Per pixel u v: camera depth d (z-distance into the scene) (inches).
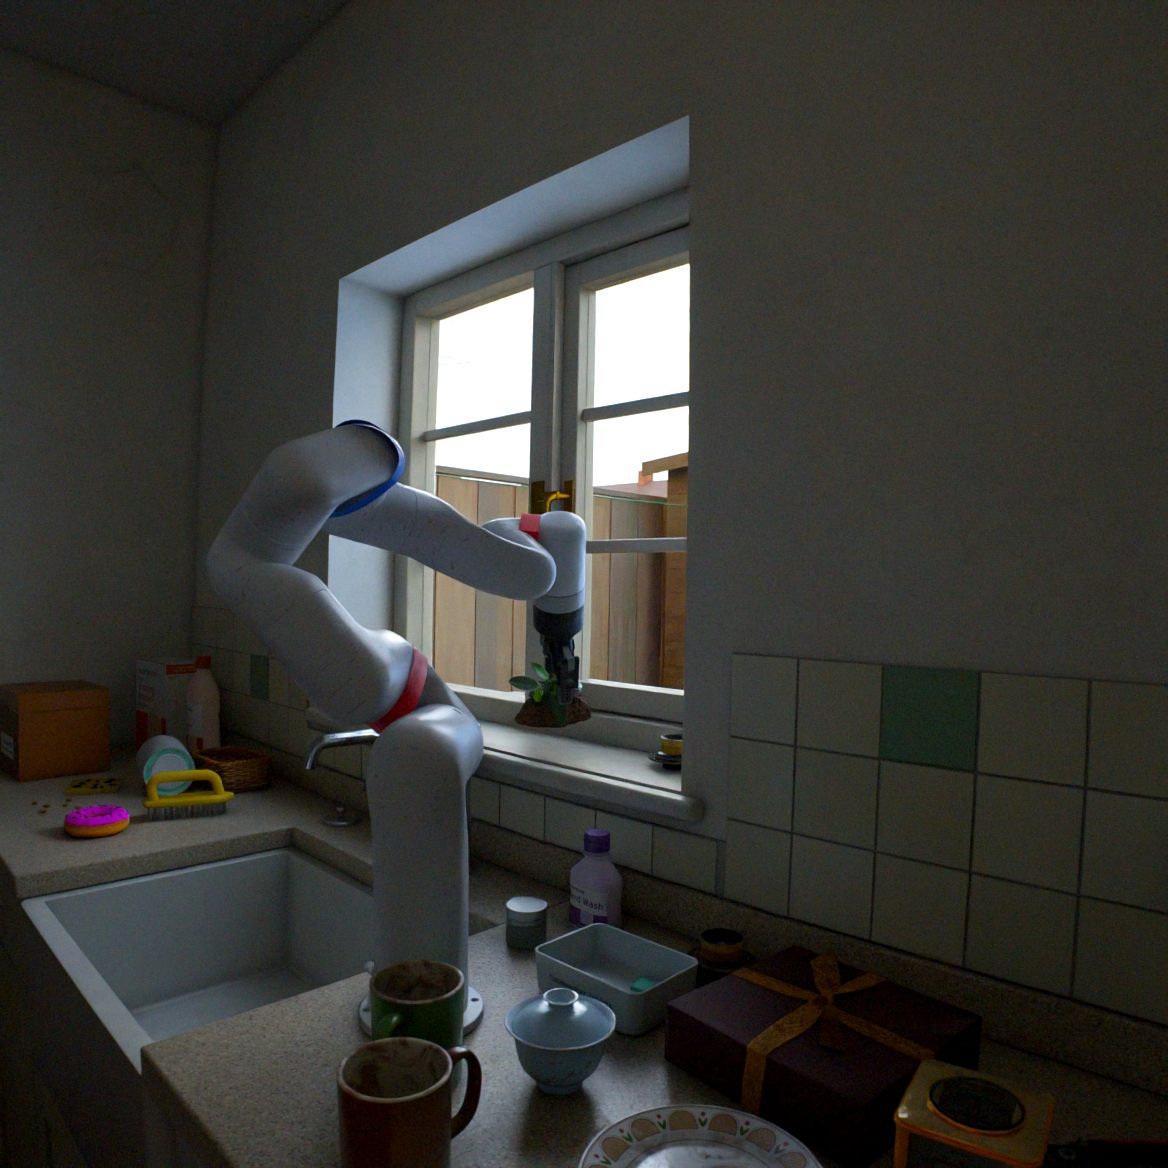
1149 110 26.67
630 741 51.56
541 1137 24.22
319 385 67.28
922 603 32.67
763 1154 22.06
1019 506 30.04
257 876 53.73
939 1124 18.49
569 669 46.86
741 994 29.32
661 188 49.44
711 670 39.86
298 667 30.39
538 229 55.94
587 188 49.69
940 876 31.52
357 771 61.62
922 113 32.51
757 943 36.93
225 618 79.20
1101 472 28.02
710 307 40.11
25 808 56.84
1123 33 27.16
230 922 52.24
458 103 54.93
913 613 32.92
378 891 30.40
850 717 34.46
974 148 31.05
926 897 31.88
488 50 52.77
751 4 38.35
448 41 56.01
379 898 30.34
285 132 73.89
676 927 40.19
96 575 78.61
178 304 83.82
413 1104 20.44
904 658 33.16
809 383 36.33
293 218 71.87
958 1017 27.24
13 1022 51.52
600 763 47.23
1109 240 27.72
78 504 77.26
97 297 77.88
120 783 64.37
